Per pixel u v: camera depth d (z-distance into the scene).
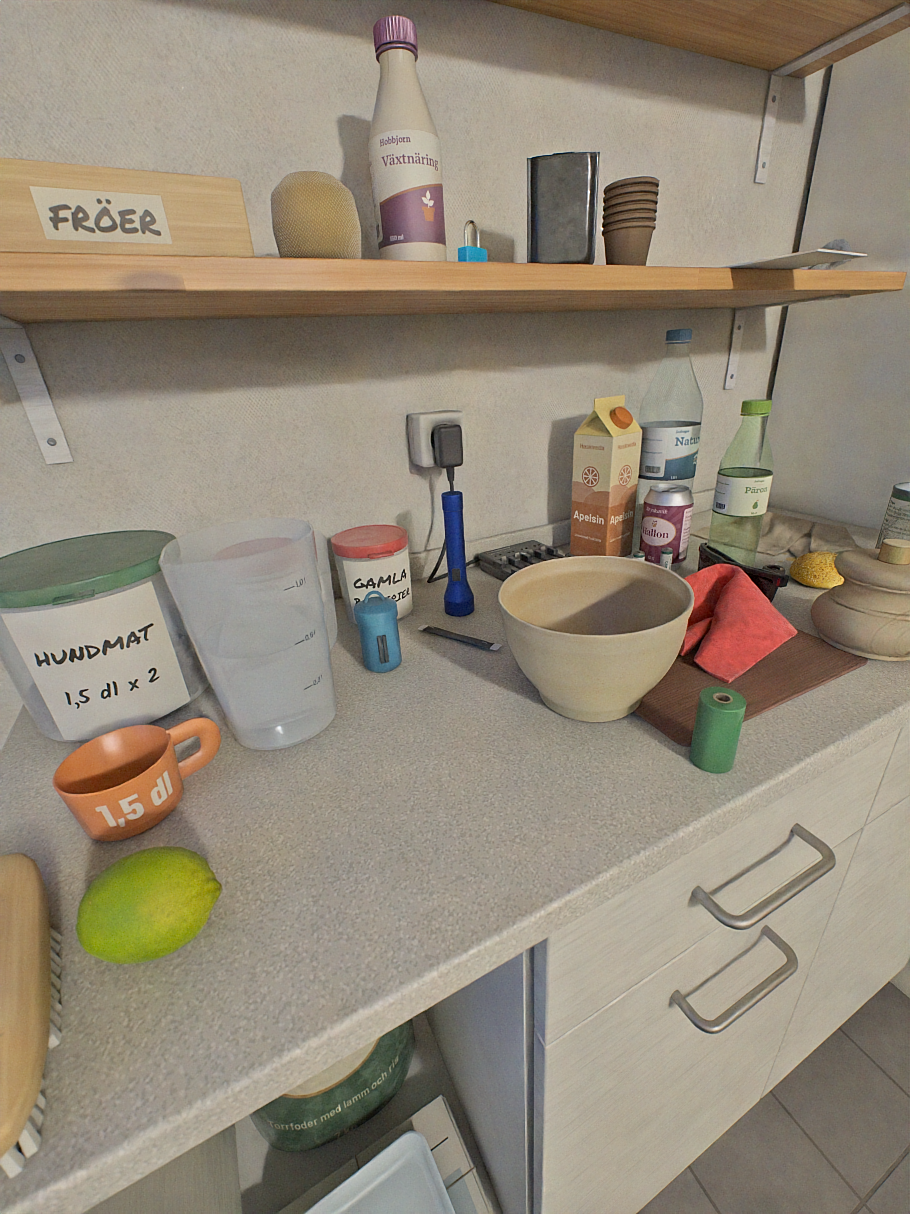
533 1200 0.585
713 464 0.995
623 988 0.431
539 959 0.370
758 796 0.374
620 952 0.403
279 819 0.371
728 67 0.722
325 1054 0.253
